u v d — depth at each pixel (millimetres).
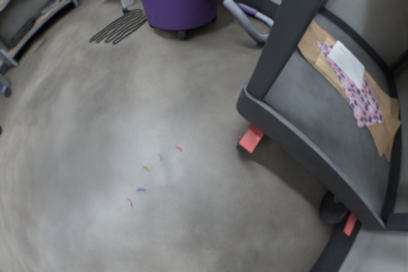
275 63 135
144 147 405
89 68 496
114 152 399
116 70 487
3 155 366
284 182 384
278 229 346
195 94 456
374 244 168
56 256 280
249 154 406
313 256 315
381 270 101
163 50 514
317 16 380
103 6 684
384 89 295
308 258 314
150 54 508
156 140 412
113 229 336
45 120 426
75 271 276
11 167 355
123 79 473
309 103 250
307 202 366
